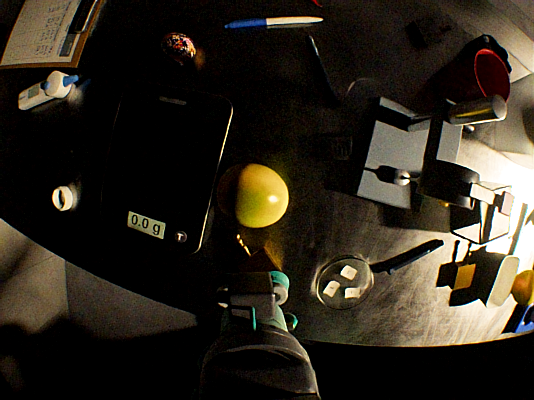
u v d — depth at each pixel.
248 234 0.357
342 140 0.334
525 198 0.359
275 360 0.121
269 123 0.342
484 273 0.364
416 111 0.320
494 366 1.474
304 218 0.355
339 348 1.092
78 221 0.353
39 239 0.356
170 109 0.320
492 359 1.457
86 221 0.353
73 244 0.357
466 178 0.185
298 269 0.363
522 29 0.247
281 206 0.292
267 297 0.159
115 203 0.332
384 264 0.364
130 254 0.359
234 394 0.101
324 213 0.355
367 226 0.358
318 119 0.342
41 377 0.833
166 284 0.364
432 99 0.340
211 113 0.322
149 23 0.323
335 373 1.395
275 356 0.124
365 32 0.329
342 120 0.342
